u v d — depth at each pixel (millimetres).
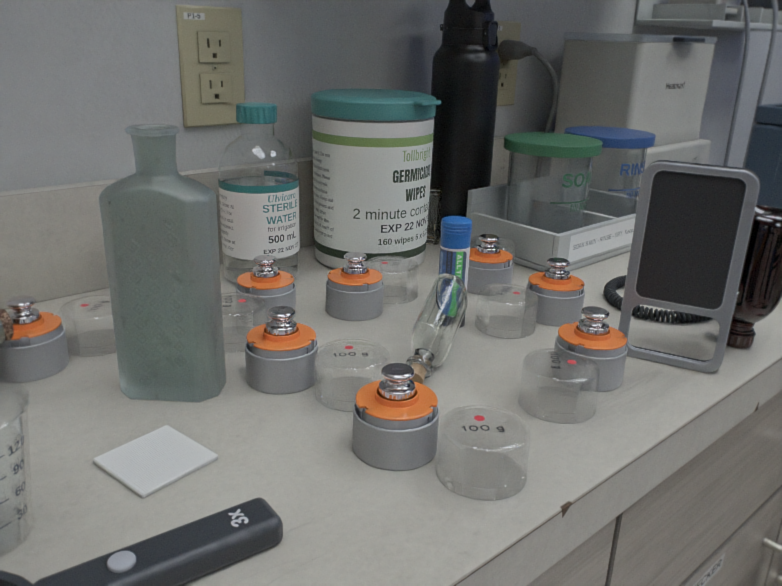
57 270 642
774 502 709
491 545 353
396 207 714
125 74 655
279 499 383
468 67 793
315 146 725
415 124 695
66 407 467
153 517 366
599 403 493
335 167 705
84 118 641
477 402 490
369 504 381
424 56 895
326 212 730
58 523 359
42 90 612
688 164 507
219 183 671
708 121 1472
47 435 435
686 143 1015
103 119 653
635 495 447
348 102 675
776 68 1628
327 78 806
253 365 491
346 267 622
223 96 719
